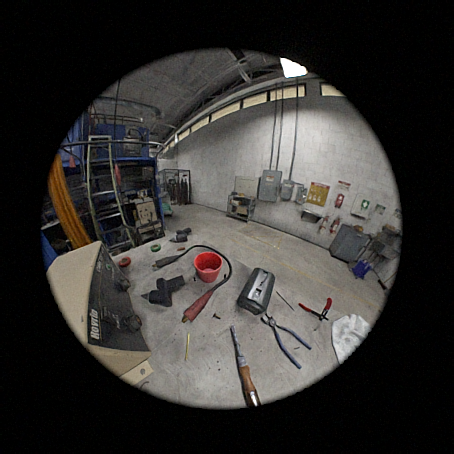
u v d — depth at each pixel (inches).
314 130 48.26
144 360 3.43
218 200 167.47
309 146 58.91
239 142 105.18
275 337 6.51
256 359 4.77
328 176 58.01
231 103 84.09
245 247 78.00
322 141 48.47
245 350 5.70
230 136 108.85
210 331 7.50
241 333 7.36
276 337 6.49
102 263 5.98
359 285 30.23
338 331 4.34
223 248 75.17
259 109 69.06
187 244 22.09
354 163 35.97
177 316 8.51
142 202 46.75
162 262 14.74
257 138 88.98
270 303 10.53
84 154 22.61
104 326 2.33
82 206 32.95
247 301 9.28
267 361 4.42
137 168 65.83
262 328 7.68
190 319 7.78
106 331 2.21
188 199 233.54
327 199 65.54
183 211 157.81
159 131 199.29
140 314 7.44
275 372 3.30
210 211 165.70
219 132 116.10
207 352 5.49
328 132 40.57
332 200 62.20
